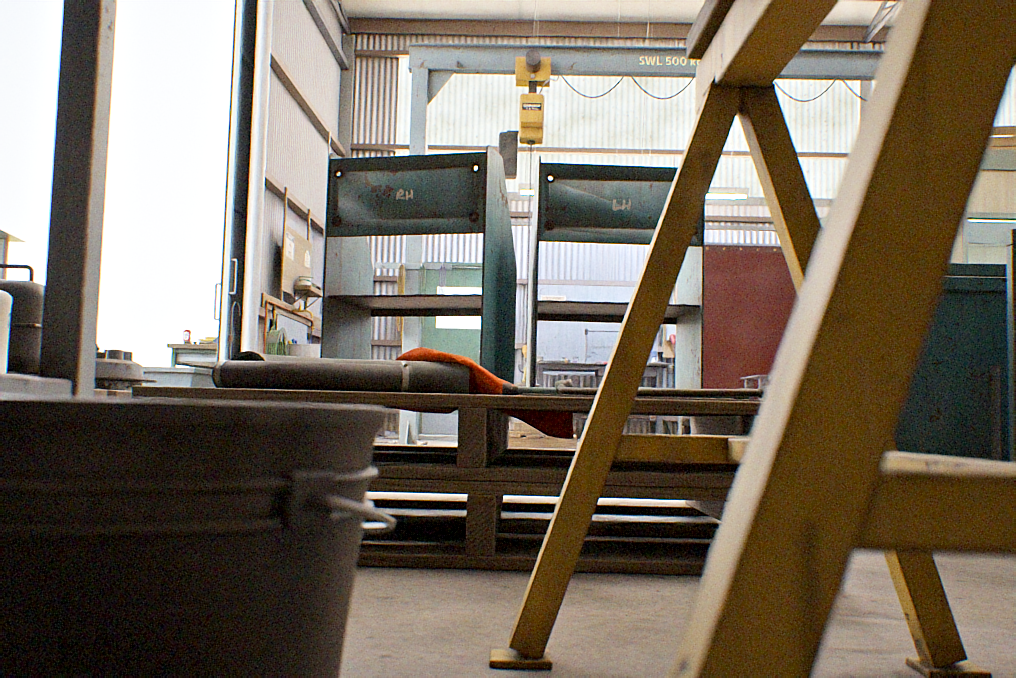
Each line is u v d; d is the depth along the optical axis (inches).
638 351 40.82
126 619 15.94
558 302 97.34
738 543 13.14
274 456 17.25
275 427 17.07
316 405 17.81
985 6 13.59
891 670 40.66
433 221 95.00
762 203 474.60
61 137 38.37
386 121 482.83
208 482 16.31
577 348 466.87
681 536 84.67
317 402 65.66
